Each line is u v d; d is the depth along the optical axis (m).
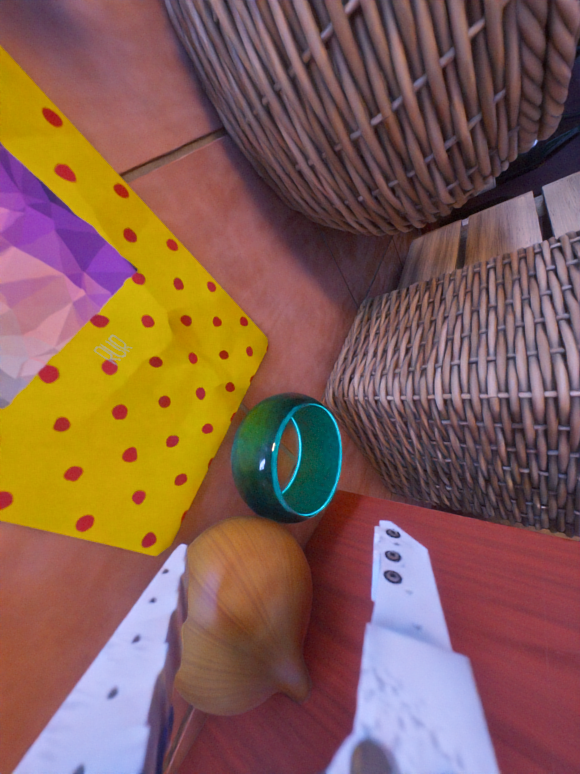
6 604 0.097
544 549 0.160
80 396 0.115
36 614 0.102
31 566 0.102
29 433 0.103
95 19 0.131
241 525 0.131
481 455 0.215
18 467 0.100
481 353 0.181
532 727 0.110
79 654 0.110
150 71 0.150
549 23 0.112
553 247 0.214
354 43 0.111
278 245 0.222
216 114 0.183
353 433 0.275
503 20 0.111
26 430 0.102
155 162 0.150
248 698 0.101
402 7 0.102
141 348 0.135
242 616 0.104
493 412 0.175
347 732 0.125
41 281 0.108
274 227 0.219
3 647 0.095
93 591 0.115
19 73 0.108
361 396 0.229
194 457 0.151
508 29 0.112
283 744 0.129
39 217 0.109
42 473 0.104
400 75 0.117
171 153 0.158
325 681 0.143
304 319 0.241
